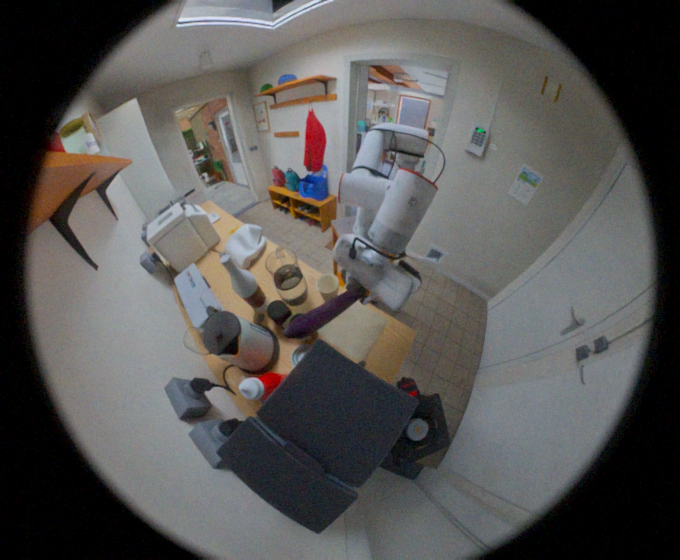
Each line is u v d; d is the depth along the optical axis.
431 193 0.220
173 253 0.570
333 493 0.084
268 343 0.442
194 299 0.507
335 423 0.153
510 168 0.692
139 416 0.074
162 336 0.297
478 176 0.919
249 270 0.695
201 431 0.145
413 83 2.129
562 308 0.463
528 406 0.375
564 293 0.478
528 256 0.940
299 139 1.676
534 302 0.773
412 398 0.170
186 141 3.069
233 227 0.903
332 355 0.210
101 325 0.098
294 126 1.556
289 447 0.123
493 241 1.150
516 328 0.878
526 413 0.356
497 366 0.874
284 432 0.141
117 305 0.171
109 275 0.176
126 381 0.095
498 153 0.691
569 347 0.308
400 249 0.275
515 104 0.362
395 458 0.538
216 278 0.662
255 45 0.547
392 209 0.246
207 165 4.018
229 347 0.423
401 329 0.545
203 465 0.097
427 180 0.206
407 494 0.373
